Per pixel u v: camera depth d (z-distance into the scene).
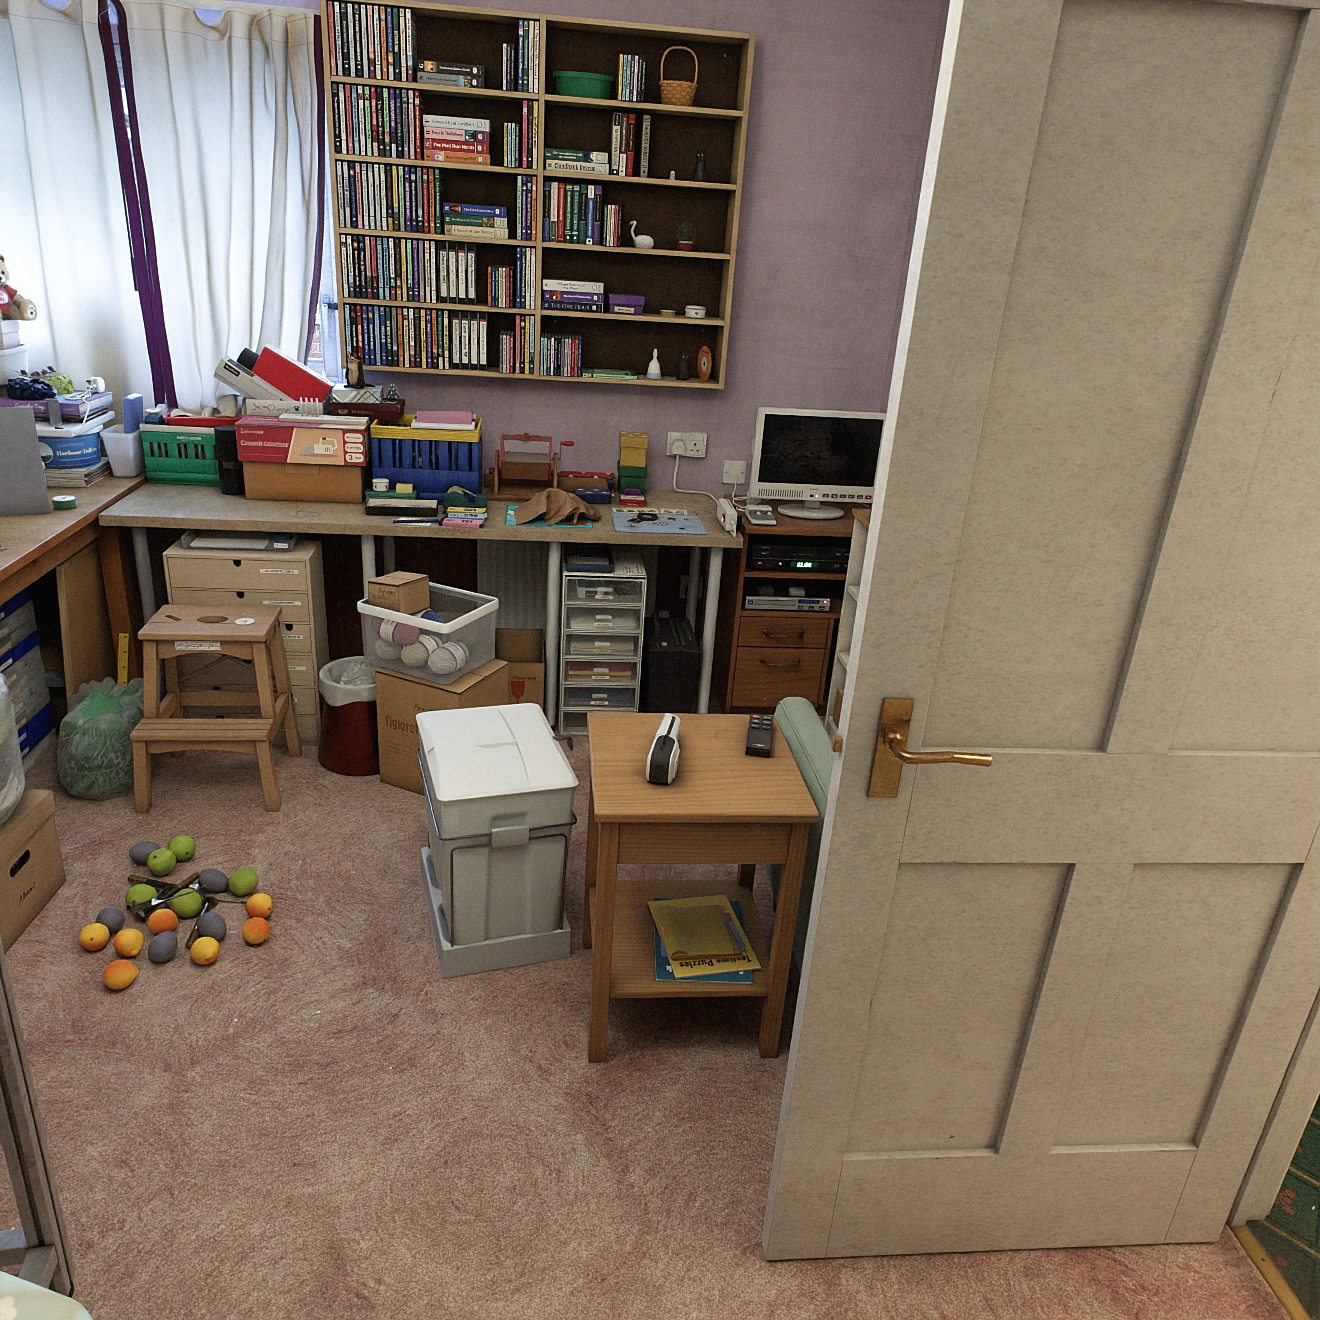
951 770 1.395
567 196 3.290
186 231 3.223
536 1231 1.786
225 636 2.857
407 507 3.221
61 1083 2.016
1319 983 1.620
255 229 3.298
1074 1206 1.777
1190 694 1.399
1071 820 1.448
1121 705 1.380
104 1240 1.723
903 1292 1.728
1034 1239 1.801
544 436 3.530
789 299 3.602
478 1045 2.174
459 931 2.327
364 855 2.781
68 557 2.922
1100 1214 1.791
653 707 3.498
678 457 3.735
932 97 3.346
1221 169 1.131
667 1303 1.683
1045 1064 1.634
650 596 3.888
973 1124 1.692
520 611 3.862
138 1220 1.760
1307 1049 1.724
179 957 2.366
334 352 3.693
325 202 3.499
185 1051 2.109
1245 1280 1.794
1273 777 1.452
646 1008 2.309
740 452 3.803
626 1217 1.823
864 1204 1.724
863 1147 1.689
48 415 3.166
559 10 3.192
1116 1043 1.650
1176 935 1.570
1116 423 1.235
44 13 2.995
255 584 3.092
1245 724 1.428
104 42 3.015
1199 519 1.282
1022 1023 1.613
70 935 2.412
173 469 3.382
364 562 3.221
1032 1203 1.763
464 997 2.304
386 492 3.300
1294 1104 1.792
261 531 3.244
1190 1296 1.759
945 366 1.174
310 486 3.292
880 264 3.585
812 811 1.949
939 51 3.296
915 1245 1.777
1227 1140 1.746
